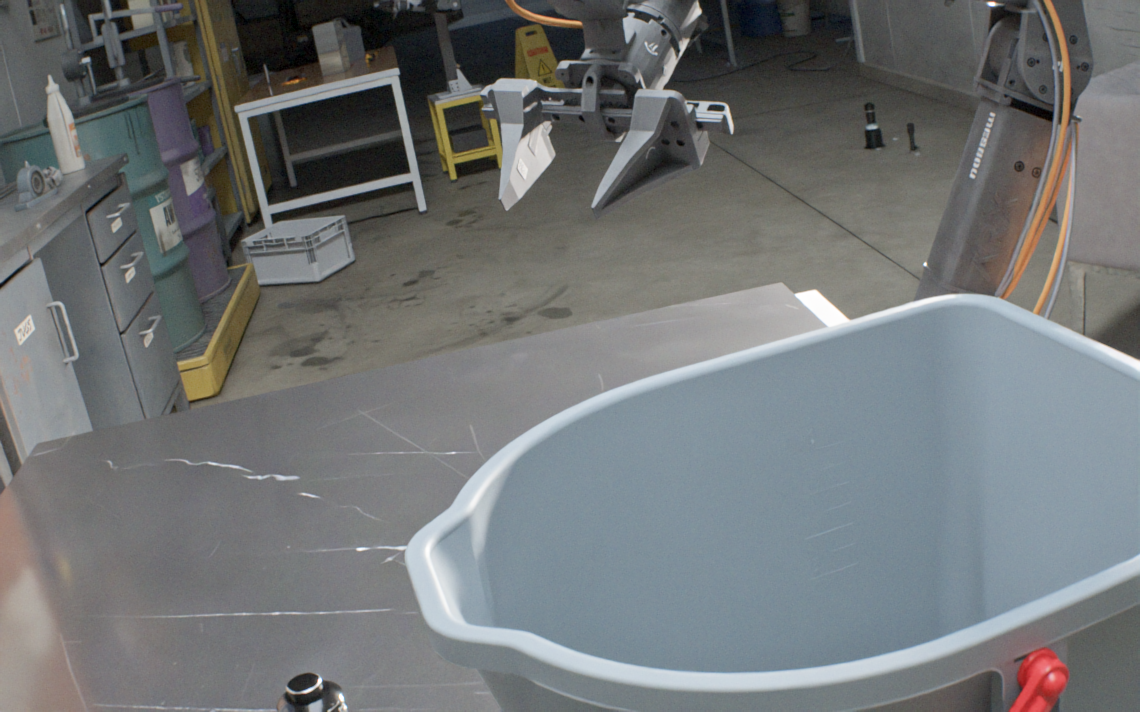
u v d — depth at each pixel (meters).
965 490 0.699
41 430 2.540
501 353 1.547
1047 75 0.784
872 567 0.704
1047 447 0.617
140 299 3.571
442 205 6.329
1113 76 2.863
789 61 9.066
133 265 3.430
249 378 4.227
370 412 1.439
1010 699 0.388
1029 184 0.827
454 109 9.866
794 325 1.441
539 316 4.250
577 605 0.631
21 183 2.949
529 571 0.596
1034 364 0.618
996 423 0.665
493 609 0.547
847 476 0.684
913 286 3.814
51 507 1.343
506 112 0.767
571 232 5.272
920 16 6.653
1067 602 0.382
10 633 1.065
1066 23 0.771
